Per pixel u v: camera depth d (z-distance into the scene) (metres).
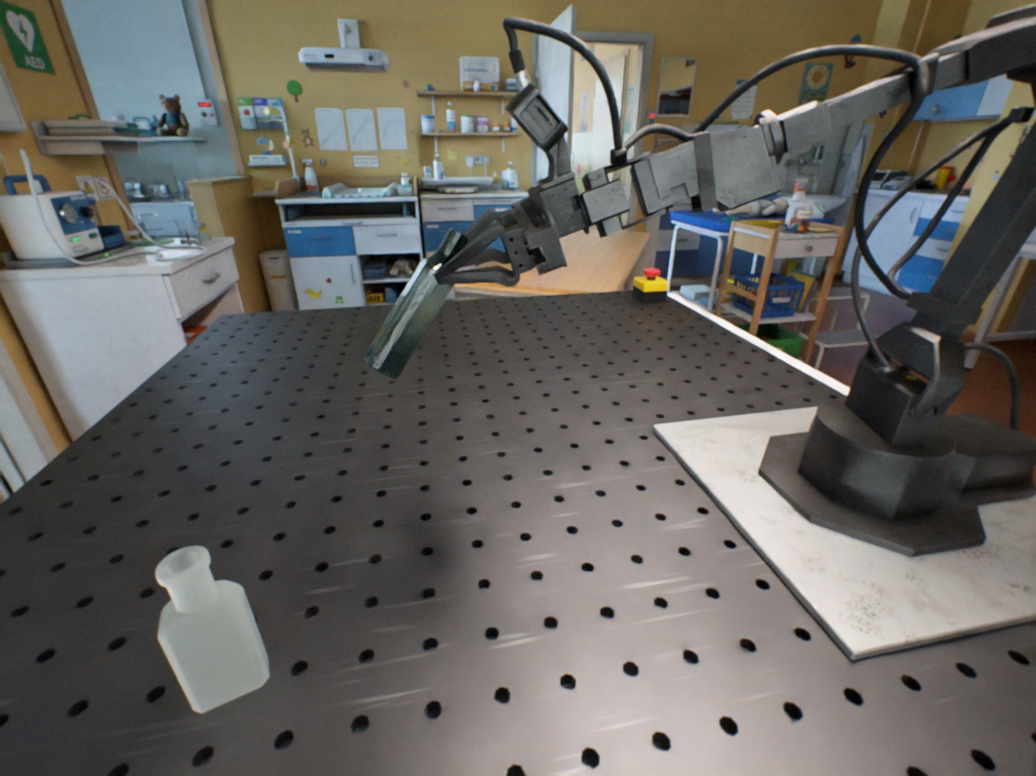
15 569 0.457
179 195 3.633
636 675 0.372
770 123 0.388
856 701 0.352
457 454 0.627
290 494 0.556
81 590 0.435
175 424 0.701
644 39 3.882
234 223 3.440
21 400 1.572
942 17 3.952
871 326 3.514
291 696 0.349
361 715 0.338
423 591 0.433
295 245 3.420
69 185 1.876
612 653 0.377
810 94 4.287
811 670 0.364
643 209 0.434
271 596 0.428
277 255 3.648
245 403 0.759
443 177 3.906
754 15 3.955
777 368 0.868
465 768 0.307
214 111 3.569
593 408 0.737
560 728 0.328
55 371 1.632
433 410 0.734
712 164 0.402
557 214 0.424
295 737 0.324
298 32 3.490
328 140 3.810
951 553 0.455
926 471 0.464
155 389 0.806
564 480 0.576
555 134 0.384
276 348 0.972
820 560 0.448
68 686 0.356
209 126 3.638
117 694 0.351
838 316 3.730
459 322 1.113
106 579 0.446
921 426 0.463
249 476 0.587
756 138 0.393
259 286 3.833
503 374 0.852
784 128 0.386
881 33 4.110
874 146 4.324
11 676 0.363
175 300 1.604
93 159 2.024
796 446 0.605
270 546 0.482
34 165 1.715
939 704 0.341
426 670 0.366
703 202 0.412
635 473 0.588
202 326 2.118
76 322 1.578
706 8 3.874
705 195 0.410
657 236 4.330
